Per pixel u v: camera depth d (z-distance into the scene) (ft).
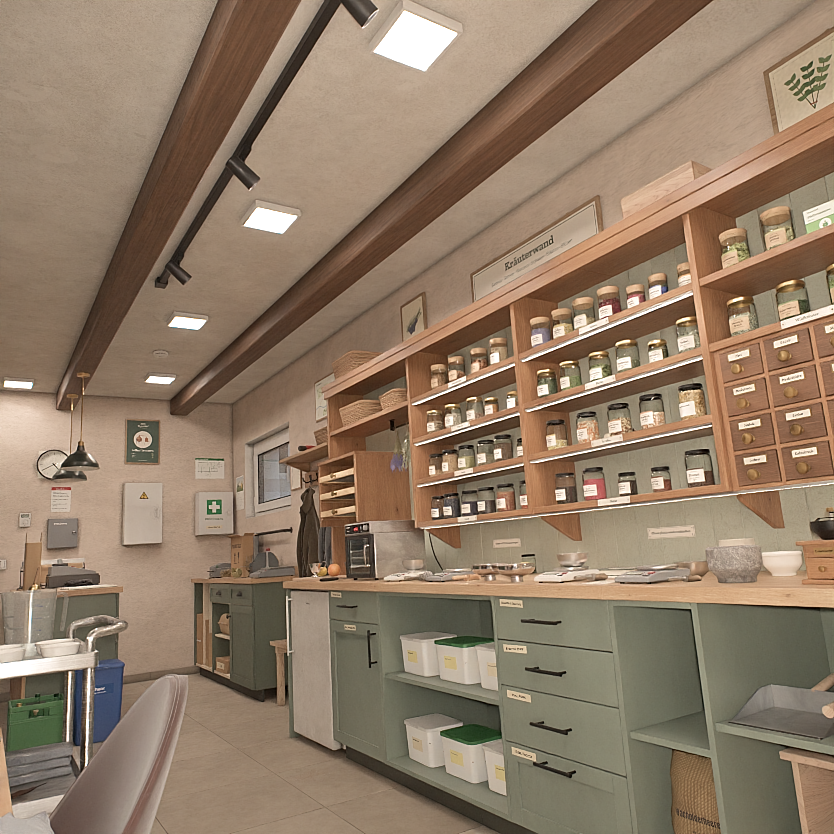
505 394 11.248
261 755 12.172
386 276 13.812
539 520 10.406
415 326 13.765
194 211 10.787
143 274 11.740
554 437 9.104
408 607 10.812
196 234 11.544
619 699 6.532
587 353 9.560
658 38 6.959
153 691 3.891
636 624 6.783
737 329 6.925
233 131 8.843
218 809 9.645
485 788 8.680
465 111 8.737
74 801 3.938
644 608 6.887
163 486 22.332
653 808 6.432
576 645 7.036
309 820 9.032
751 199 7.451
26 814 4.596
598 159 9.813
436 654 9.964
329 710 11.891
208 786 10.668
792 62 7.398
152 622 21.366
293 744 12.757
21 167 9.331
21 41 7.128
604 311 8.496
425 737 9.730
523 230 11.143
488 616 11.308
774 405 6.494
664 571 6.638
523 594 7.664
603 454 9.171
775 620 6.434
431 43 7.386
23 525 19.979
